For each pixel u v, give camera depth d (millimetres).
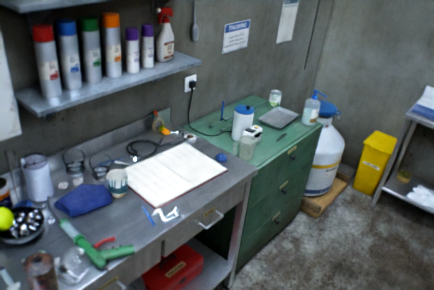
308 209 2874
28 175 1375
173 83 1983
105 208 1455
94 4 1437
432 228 2886
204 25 1974
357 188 3198
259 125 2293
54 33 1364
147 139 1895
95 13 1458
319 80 3384
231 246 2055
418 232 2834
